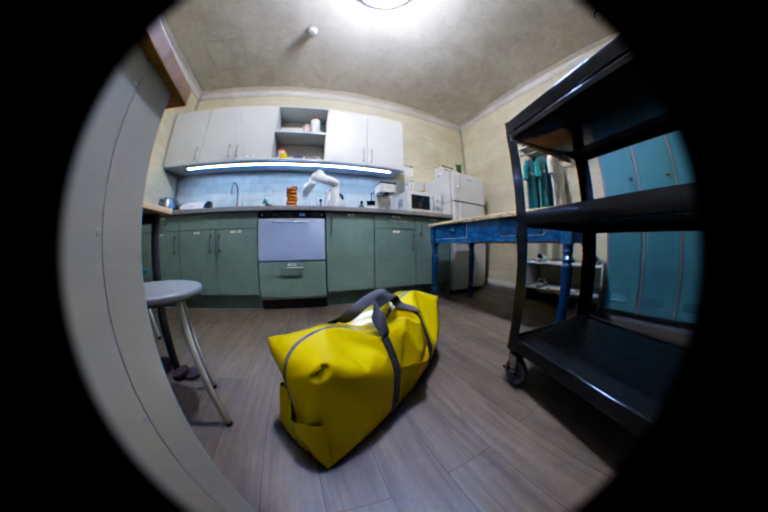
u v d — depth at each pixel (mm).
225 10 549
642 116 158
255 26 845
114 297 60
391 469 308
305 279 1599
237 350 813
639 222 356
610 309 822
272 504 169
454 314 1467
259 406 480
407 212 1876
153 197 1121
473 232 1300
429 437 407
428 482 261
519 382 534
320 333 445
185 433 90
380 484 264
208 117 1334
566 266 683
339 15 942
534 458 243
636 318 615
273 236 1489
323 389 326
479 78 1665
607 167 784
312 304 1691
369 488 253
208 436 287
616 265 796
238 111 1461
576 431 257
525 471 218
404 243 1919
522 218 579
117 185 59
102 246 50
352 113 1918
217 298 1370
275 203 1981
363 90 2081
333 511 185
